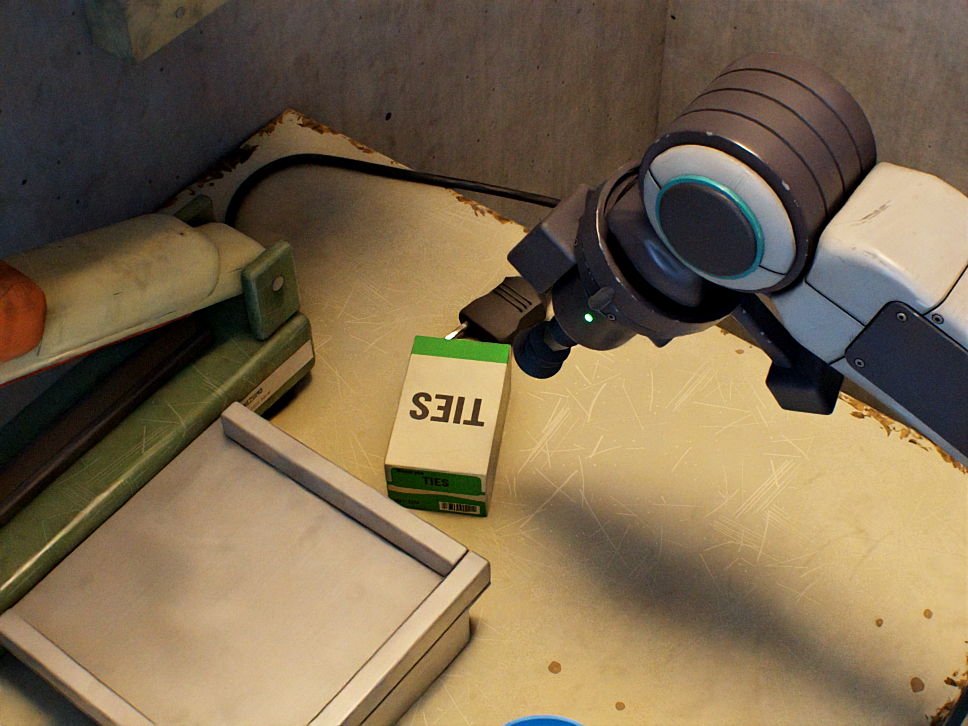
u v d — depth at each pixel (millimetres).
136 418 741
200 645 668
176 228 717
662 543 750
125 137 864
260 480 727
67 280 653
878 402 1530
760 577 736
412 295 862
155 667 660
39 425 739
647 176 522
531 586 734
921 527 753
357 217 904
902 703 688
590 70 1307
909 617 718
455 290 864
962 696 710
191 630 673
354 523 711
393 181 924
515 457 786
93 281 660
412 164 1140
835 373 605
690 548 747
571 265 608
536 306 832
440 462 740
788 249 503
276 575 692
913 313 493
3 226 815
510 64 1190
